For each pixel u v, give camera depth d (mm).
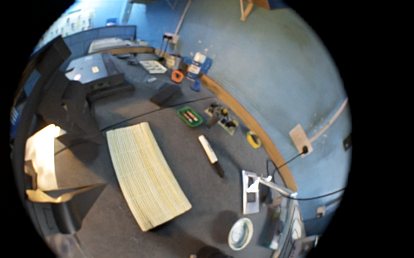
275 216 215
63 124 53
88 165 171
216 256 100
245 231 177
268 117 401
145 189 188
